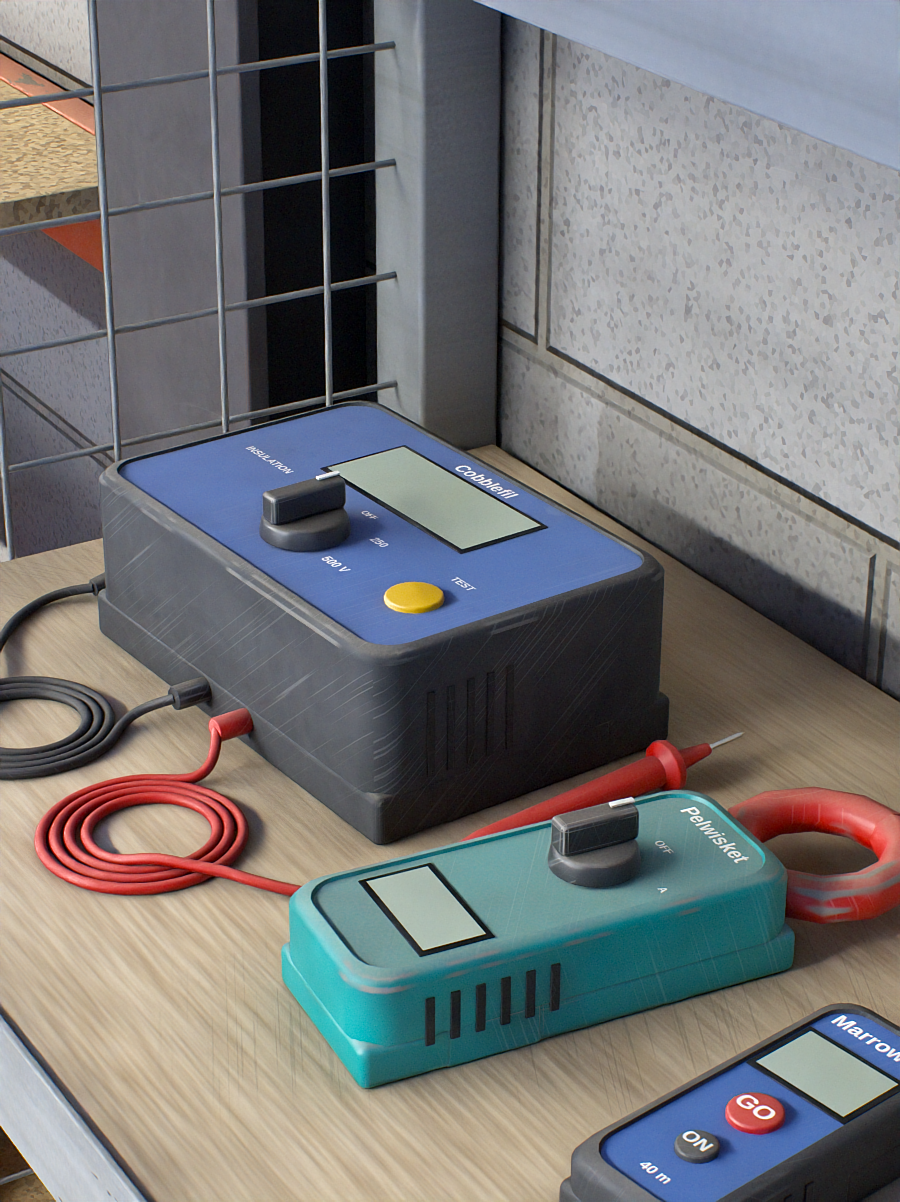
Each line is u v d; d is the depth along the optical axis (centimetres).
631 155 104.9
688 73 38.4
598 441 111.8
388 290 115.7
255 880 85.2
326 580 90.2
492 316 115.7
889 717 96.0
